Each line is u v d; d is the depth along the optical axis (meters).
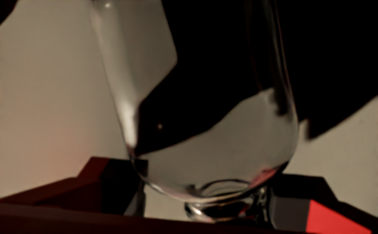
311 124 0.134
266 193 0.117
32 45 0.115
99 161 0.117
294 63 0.127
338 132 0.137
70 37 0.116
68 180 0.103
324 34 0.126
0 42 0.114
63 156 0.127
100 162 0.116
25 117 0.121
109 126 0.125
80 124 0.124
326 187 0.111
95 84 0.121
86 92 0.121
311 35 0.125
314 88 0.131
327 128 0.136
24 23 0.113
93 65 0.119
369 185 0.145
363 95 0.134
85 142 0.126
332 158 0.139
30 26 0.114
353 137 0.138
